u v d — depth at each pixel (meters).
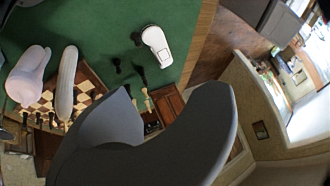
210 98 0.051
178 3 0.174
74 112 0.326
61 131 0.446
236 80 2.048
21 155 0.536
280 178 0.779
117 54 0.245
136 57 0.281
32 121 0.252
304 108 1.585
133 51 0.259
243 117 2.117
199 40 0.305
